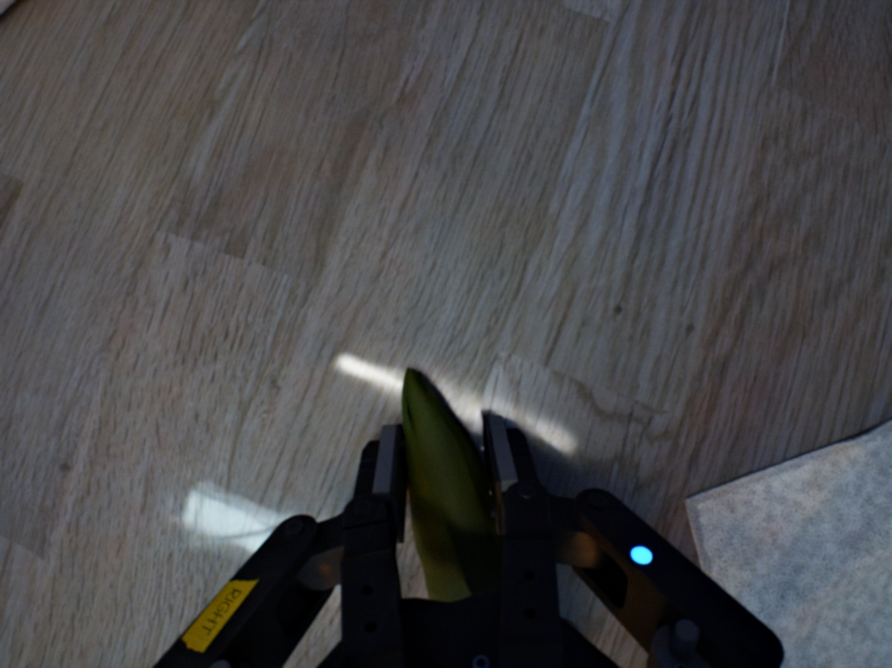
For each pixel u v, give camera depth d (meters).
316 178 0.188
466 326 0.182
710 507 0.173
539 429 0.179
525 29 0.190
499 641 0.084
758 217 0.183
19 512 0.180
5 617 0.177
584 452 0.178
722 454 0.176
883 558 0.160
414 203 0.186
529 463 0.146
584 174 0.185
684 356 0.179
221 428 0.181
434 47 0.191
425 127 0.188
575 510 0.122
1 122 0.194
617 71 0.188
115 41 0.195
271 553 0.114
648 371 0.179
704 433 0.177
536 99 0.188
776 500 0.172
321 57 0.191
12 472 0.182
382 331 0.182
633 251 0.183
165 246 0.187
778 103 0.186
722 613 0.089
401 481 0.151
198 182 0.189
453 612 0.098
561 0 0.191
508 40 0.190
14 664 0.175
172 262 0.186
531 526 0.117
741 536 0.172
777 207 0.183
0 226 0.190
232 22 0.194
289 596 0.123
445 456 0.153
